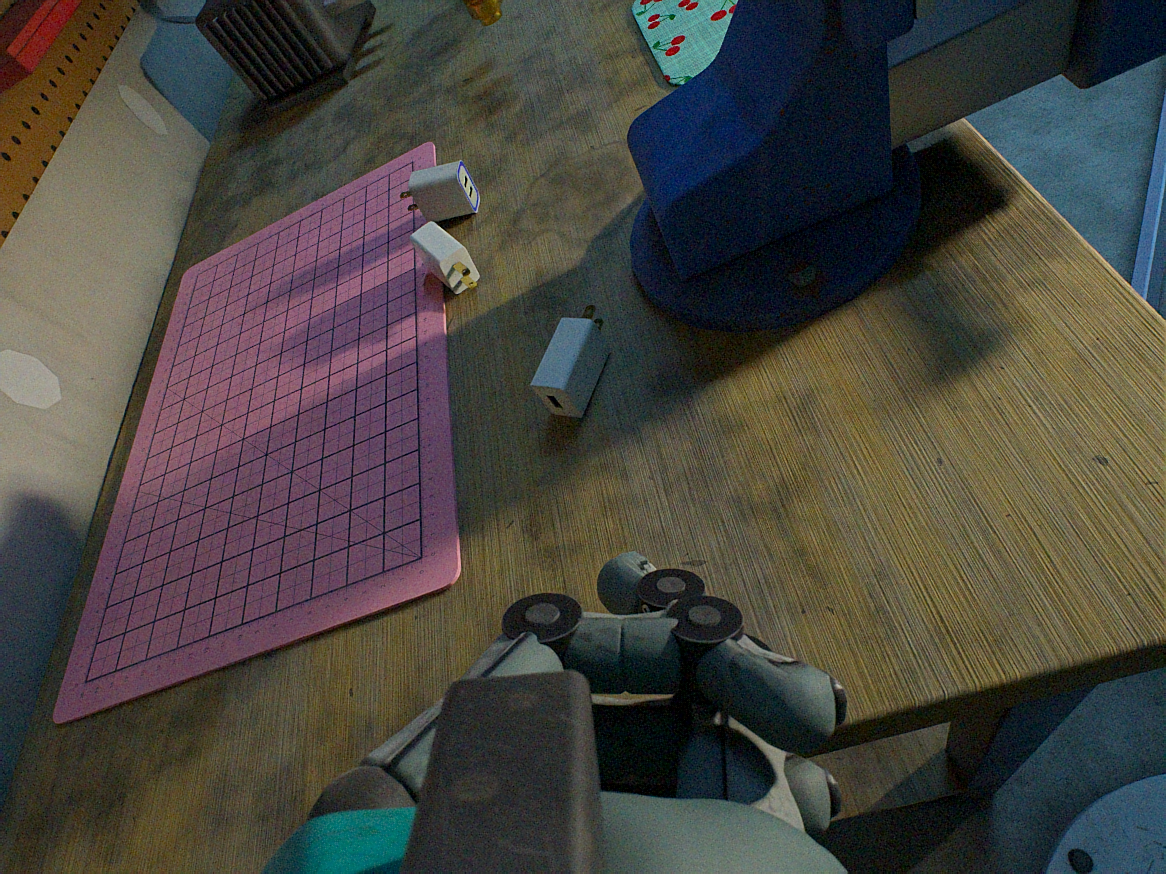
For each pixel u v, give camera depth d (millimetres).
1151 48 315
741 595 300
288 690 372
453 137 622
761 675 104
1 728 430
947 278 341
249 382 539
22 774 419
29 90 606
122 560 485
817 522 303
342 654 370
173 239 745
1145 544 250
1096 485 267
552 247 481
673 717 122
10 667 447
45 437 527
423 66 731
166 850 350
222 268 663
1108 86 1465
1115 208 1311
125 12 775
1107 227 1297
